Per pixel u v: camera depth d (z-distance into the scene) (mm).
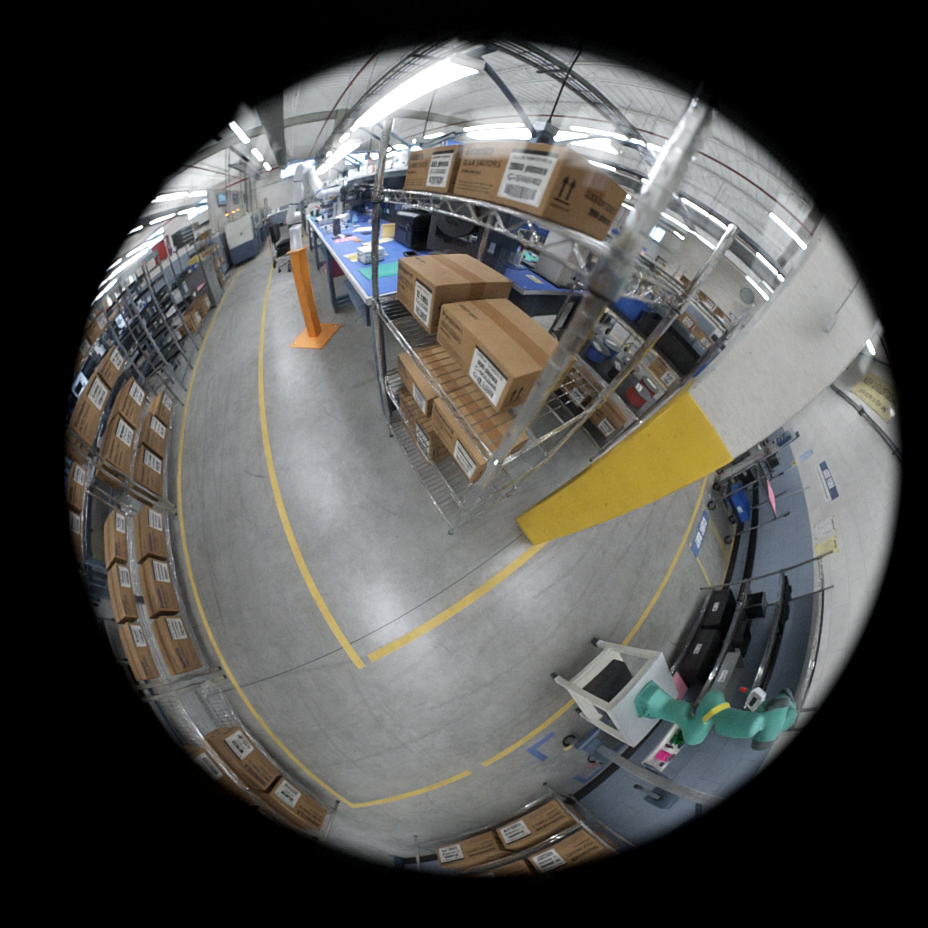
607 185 170
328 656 803
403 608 1055
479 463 747
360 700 718
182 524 727
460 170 223
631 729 443
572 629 1171
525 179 179
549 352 510
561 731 787
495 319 527
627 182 2506
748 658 568
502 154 159
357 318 1987
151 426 559
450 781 484
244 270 2382
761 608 701
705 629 1046
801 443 1367
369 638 927
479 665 983
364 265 882
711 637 921
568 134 411
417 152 228
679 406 427
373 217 401
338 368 1646
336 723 579
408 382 963
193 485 880
